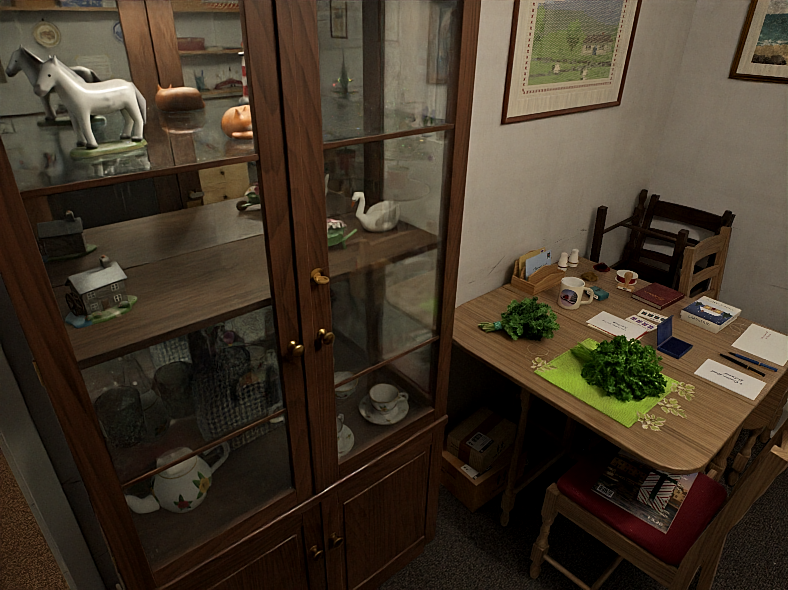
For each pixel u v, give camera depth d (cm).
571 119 192.3
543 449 221.2
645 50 207.3
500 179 178.6
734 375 150.8
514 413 224.6
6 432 103.8
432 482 156.9
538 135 182.9
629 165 236.3
